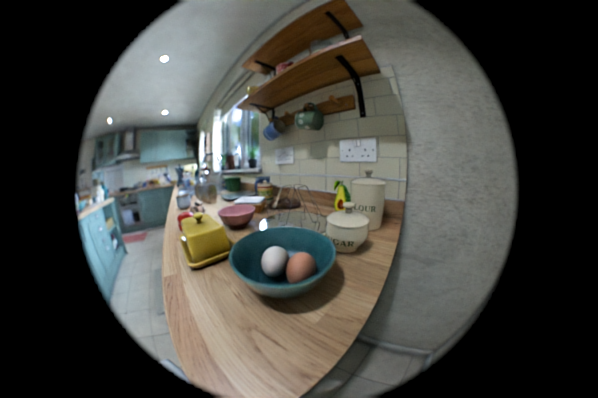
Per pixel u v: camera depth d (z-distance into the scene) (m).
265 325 0.115
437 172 0.305
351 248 0.255
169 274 0.162
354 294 0.157
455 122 0.221
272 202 0.611
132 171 1.836
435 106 0.259
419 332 0.278
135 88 0.682
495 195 0.132
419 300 0.331
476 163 0.189
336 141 0.541
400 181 0.396
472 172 0.206
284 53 0.568
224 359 0.057
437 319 0.232
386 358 0.304
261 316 0.128
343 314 0.126
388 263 0.208
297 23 0.338
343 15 0.261
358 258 0.242
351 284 0.178
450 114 0.227
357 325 0.105
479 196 0.189
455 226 0.262
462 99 0.171
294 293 0.131
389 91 0.353
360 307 0.132
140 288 0.599
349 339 0.089
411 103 0.318
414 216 0.376
